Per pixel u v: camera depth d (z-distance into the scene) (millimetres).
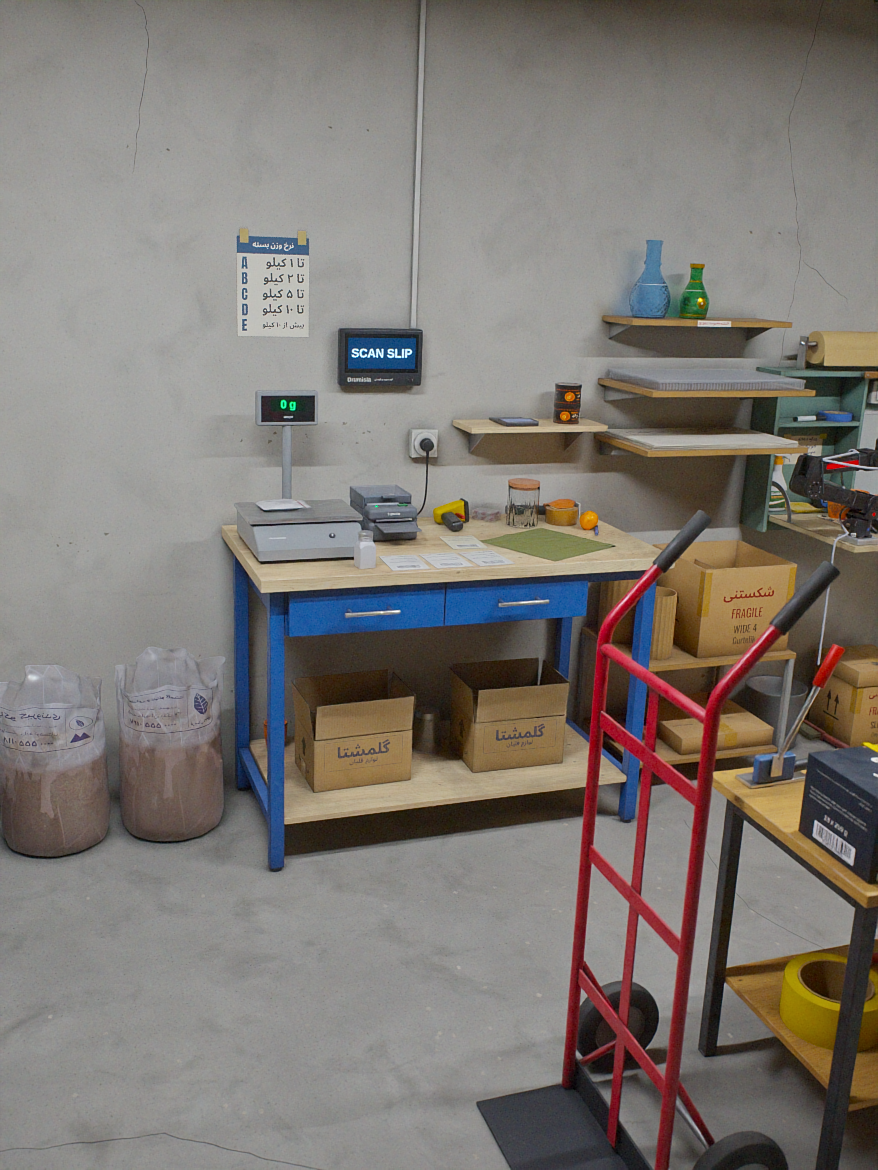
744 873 3342
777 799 2316
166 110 3167
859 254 4006
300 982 2771
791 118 3784
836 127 3846
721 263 3842
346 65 3288
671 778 1969
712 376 3946
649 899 3187
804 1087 2483
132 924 2979
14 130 3060
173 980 2760
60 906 3047
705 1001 2546
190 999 2694
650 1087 2465
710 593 3704
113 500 3403
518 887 3222
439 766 3582
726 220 3806
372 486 3538
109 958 2835
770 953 2960
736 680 1824
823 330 4041
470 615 3211
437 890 3192
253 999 2702
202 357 3376
